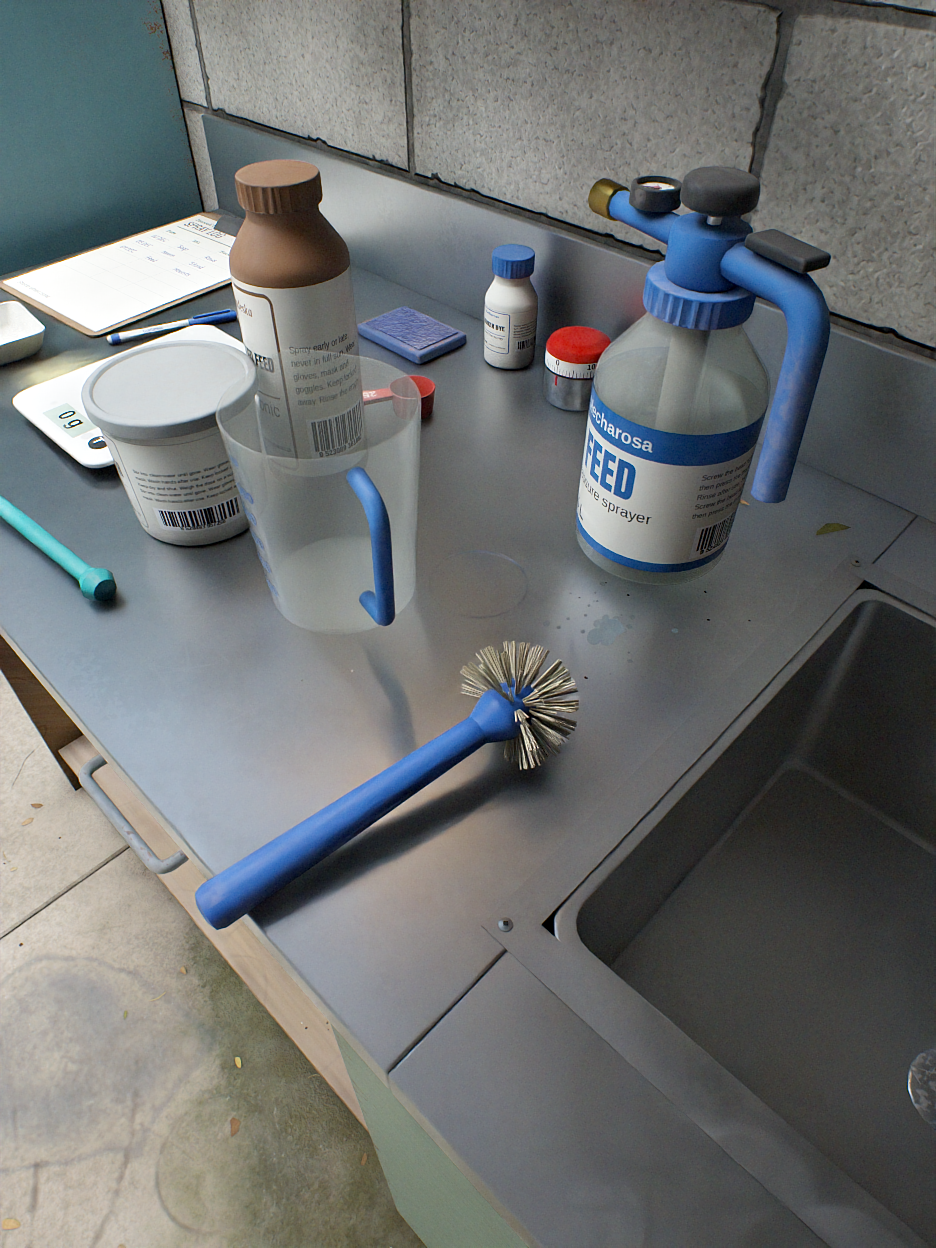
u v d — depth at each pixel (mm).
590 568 613
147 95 1072
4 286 961
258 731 506
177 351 615
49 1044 1189
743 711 519
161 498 593
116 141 1074
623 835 455
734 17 577
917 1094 546
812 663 575
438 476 695
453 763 454
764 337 675
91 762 639
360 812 431
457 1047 378
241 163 1062
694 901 647
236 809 467
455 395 789
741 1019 584
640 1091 365
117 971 1267
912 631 588
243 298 568
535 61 707
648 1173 342
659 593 594
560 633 566
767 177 621
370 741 501
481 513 659
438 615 578
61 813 1465
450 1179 467
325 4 840
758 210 639
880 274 600
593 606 585
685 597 592
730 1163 344
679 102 638
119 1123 1118
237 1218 1042
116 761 490
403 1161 600
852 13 525
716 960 614
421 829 458
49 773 1525
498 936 414
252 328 582
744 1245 324
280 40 914
